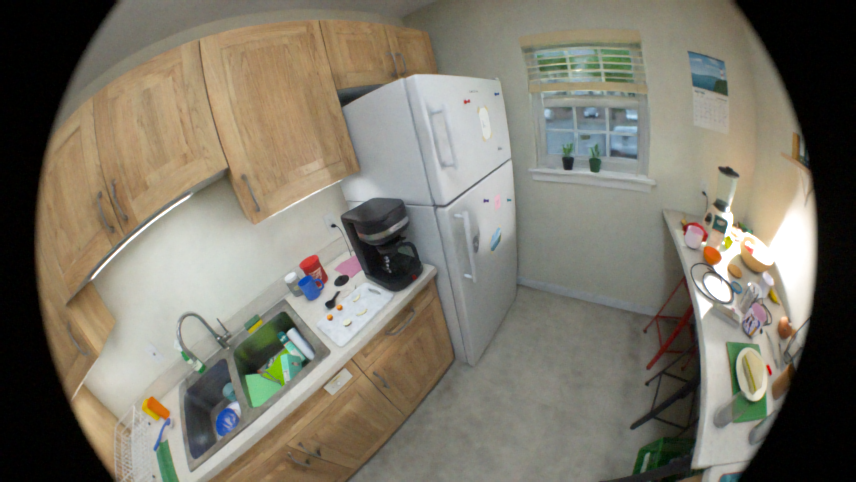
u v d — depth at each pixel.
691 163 0.667
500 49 1.076
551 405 1.037
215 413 0.606
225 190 0.775
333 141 0.865
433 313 1.128
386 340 0.894
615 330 1.281
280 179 0.726
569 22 0.728
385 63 0.948
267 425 0.468
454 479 0.806
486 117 0.969
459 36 1.158
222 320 0.813
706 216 0.596
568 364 1.227
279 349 0.957
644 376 0.893
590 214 1.300
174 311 0.607
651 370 0.895
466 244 0.991
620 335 1.228
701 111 0.475
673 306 1.058
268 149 0.662
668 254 0.990
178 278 0.629
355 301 0.908
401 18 1.260
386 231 0.802
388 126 0.780
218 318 0.796
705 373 0.237
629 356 1.065
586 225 1.356
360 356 0.792
